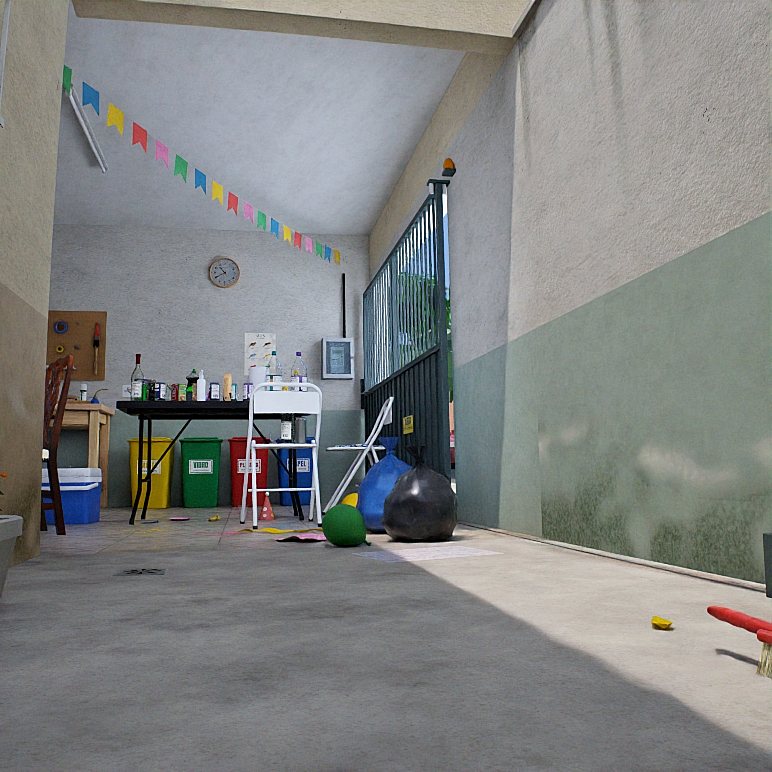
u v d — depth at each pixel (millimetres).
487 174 3674
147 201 6172
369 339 6702
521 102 3212
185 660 1107
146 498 4629
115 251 6723
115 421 6530
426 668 1047
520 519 3208
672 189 2058
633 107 2266
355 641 1224
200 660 1107
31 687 958
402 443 5311
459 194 4161
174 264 6818
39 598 1667
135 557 2502
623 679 962
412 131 4996
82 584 1885
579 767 678
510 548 2611
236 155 5318
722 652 1078
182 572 2112
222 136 5005
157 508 6053
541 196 2996
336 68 4177
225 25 3109
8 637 1258
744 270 1753
